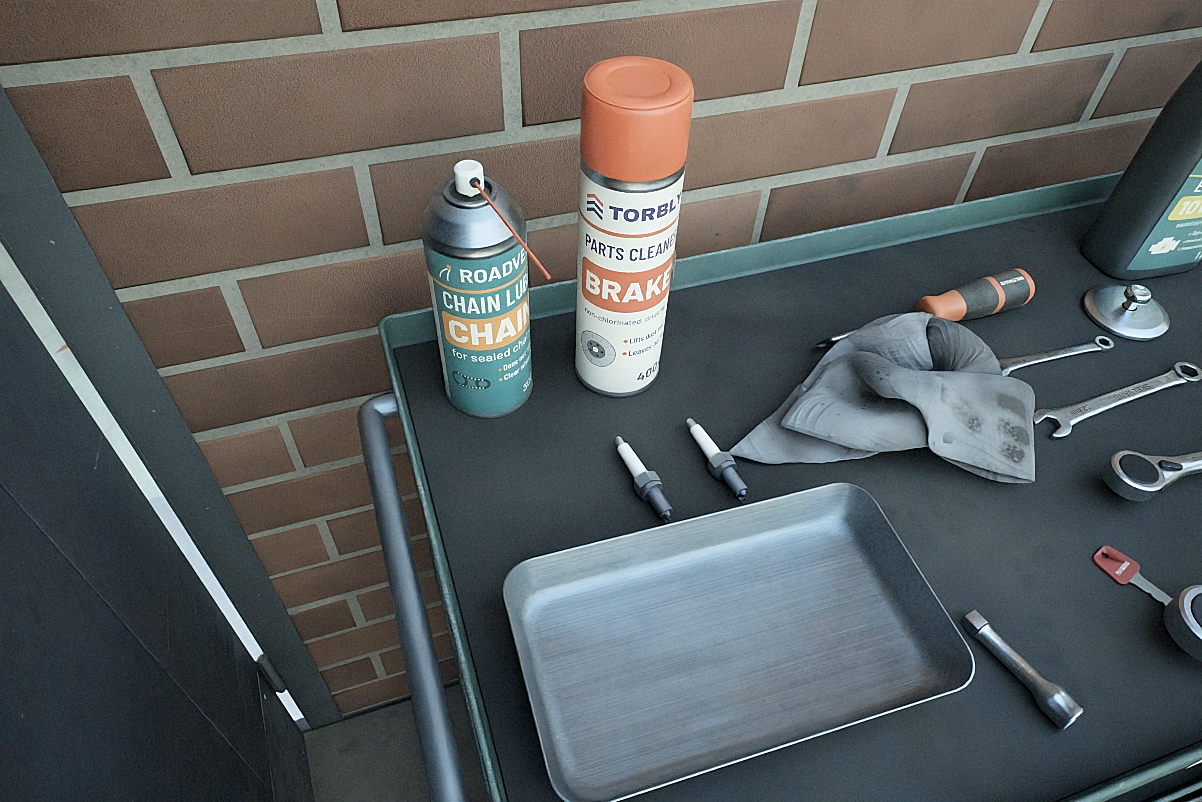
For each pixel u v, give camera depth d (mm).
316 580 975
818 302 698
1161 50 803
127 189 565
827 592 503
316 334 706
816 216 809
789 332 671
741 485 550
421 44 558
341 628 1072
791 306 693
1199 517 564
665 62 476
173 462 756
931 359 601
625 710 450
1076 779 445
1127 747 458
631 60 475
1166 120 653
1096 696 476
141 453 735
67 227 565
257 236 621
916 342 598
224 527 845
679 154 475
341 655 1124
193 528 830
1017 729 461
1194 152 639
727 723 448
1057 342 676
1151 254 709
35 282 586
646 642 477
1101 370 656
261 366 713
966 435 567
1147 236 696
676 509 551
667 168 474
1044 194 784
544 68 600
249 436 768
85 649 535
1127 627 506
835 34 663
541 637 476
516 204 504
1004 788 440
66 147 530
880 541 509
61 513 558
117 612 605
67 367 1720
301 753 1169
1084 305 704
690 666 468
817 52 670
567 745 436
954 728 460
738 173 735
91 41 492
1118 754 455
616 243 508
